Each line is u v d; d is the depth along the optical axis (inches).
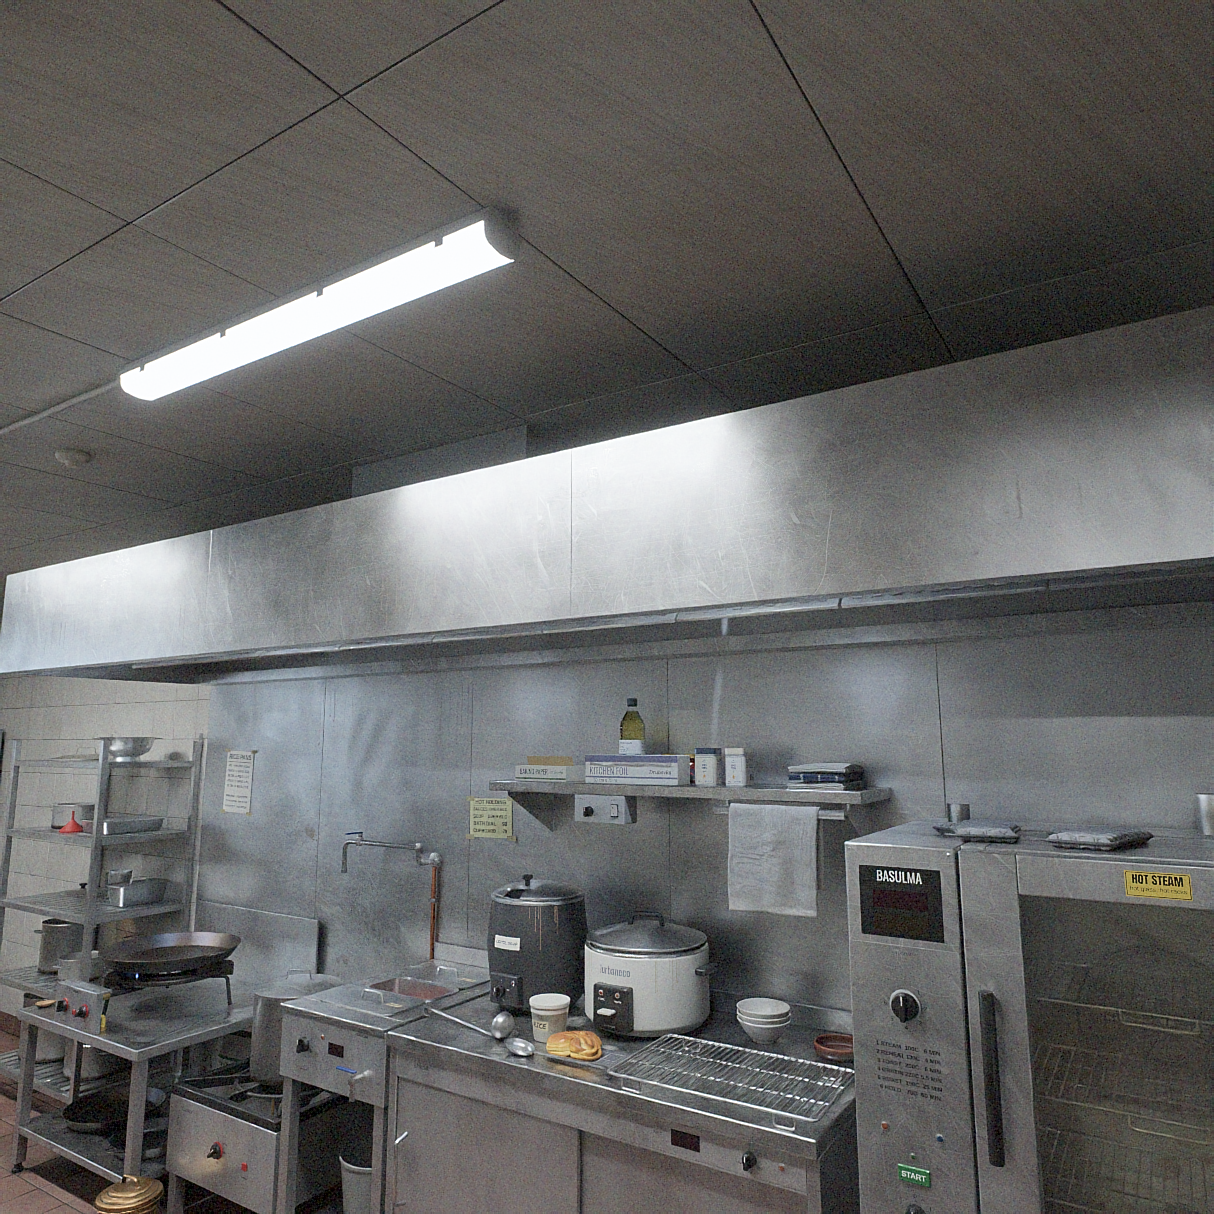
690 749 115.64
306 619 101.49
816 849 90.15
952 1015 66.66
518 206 63.60
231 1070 129.97
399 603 93.31
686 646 112.58
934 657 100.11
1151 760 87.35
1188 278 73.49
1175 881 60.04
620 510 79.09
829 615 107.60
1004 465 61.50
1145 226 66.10
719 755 104.92
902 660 102.05
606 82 51.65
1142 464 56.83
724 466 73.80
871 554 65.89
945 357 88.56
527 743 130.64
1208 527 54.40
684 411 102.97
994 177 60.35
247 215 64.66
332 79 51.46
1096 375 59.02
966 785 96.46
